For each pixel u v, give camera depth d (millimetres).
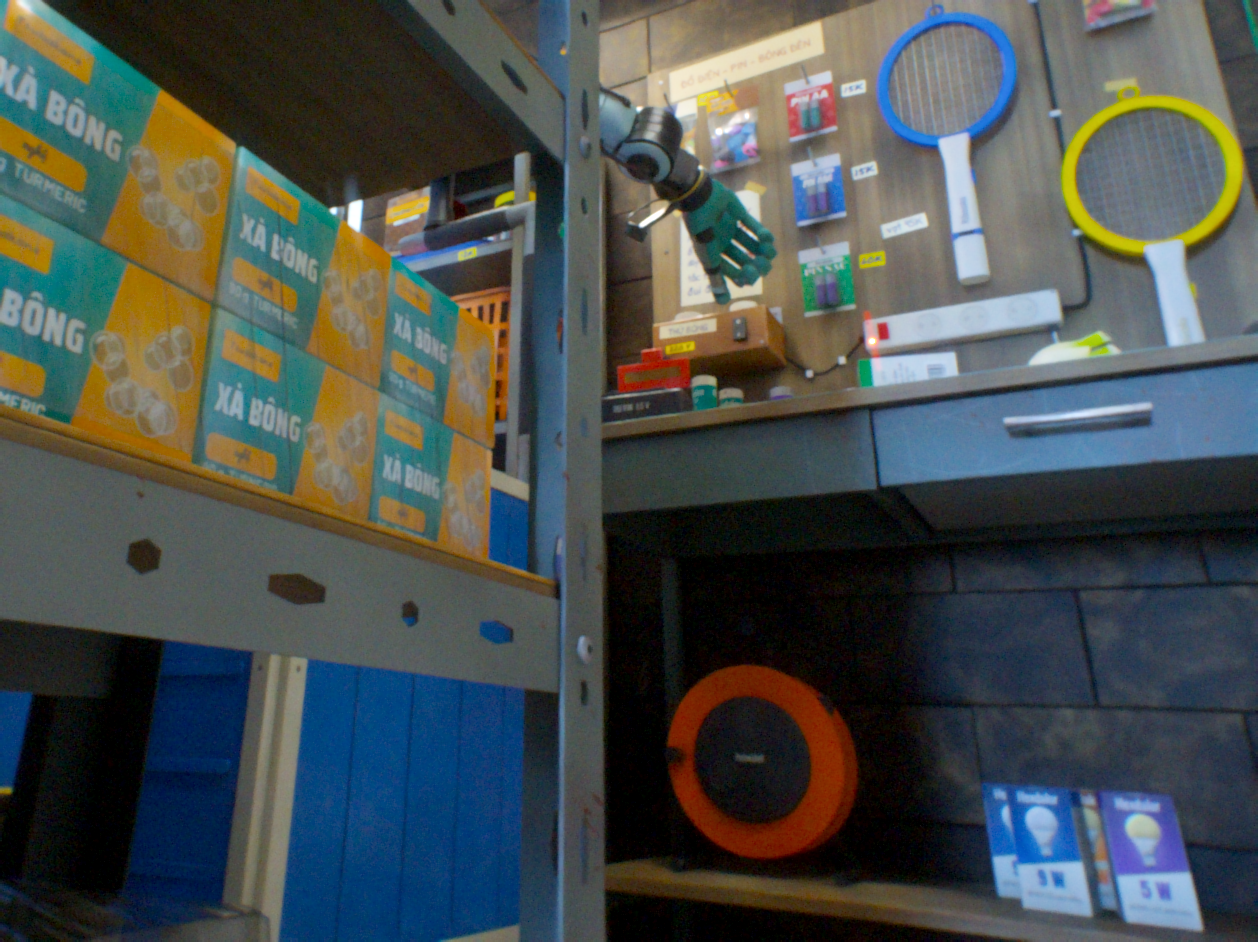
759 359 1691
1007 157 1648
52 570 237
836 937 1430
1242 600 1329
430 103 550
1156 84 1571
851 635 1549
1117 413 1082
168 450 303
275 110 561
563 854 410
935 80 1757
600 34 2219
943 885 1295
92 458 255
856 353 1666
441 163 605
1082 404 1141
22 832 584
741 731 1327
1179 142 1527
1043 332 1532
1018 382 1170
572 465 475
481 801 1087
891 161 1748
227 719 888
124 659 624
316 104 554
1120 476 1173
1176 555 1378
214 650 923
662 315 1876
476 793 1082
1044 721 1390
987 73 1668
